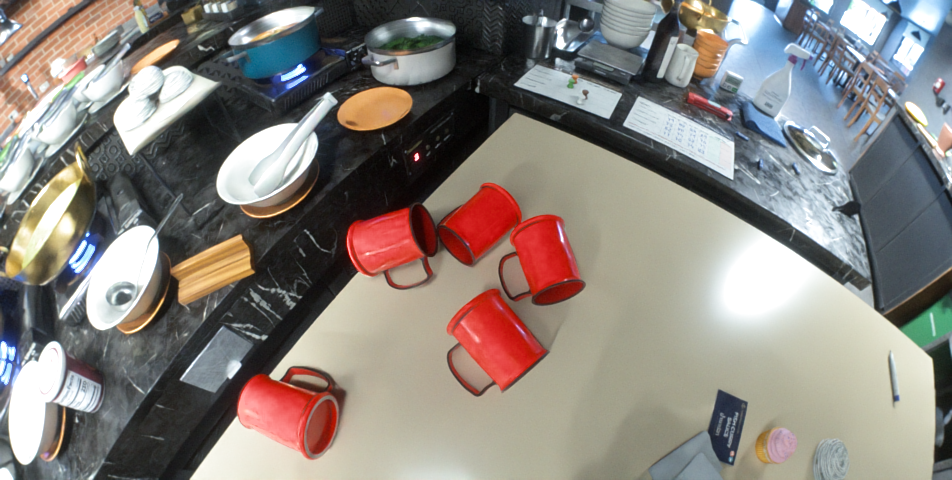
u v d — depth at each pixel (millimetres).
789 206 617
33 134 361
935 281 761
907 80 3776
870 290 1315
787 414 389
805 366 434
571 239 590
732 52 3272
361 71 872
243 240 486
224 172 517
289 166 606
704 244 590
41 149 418
